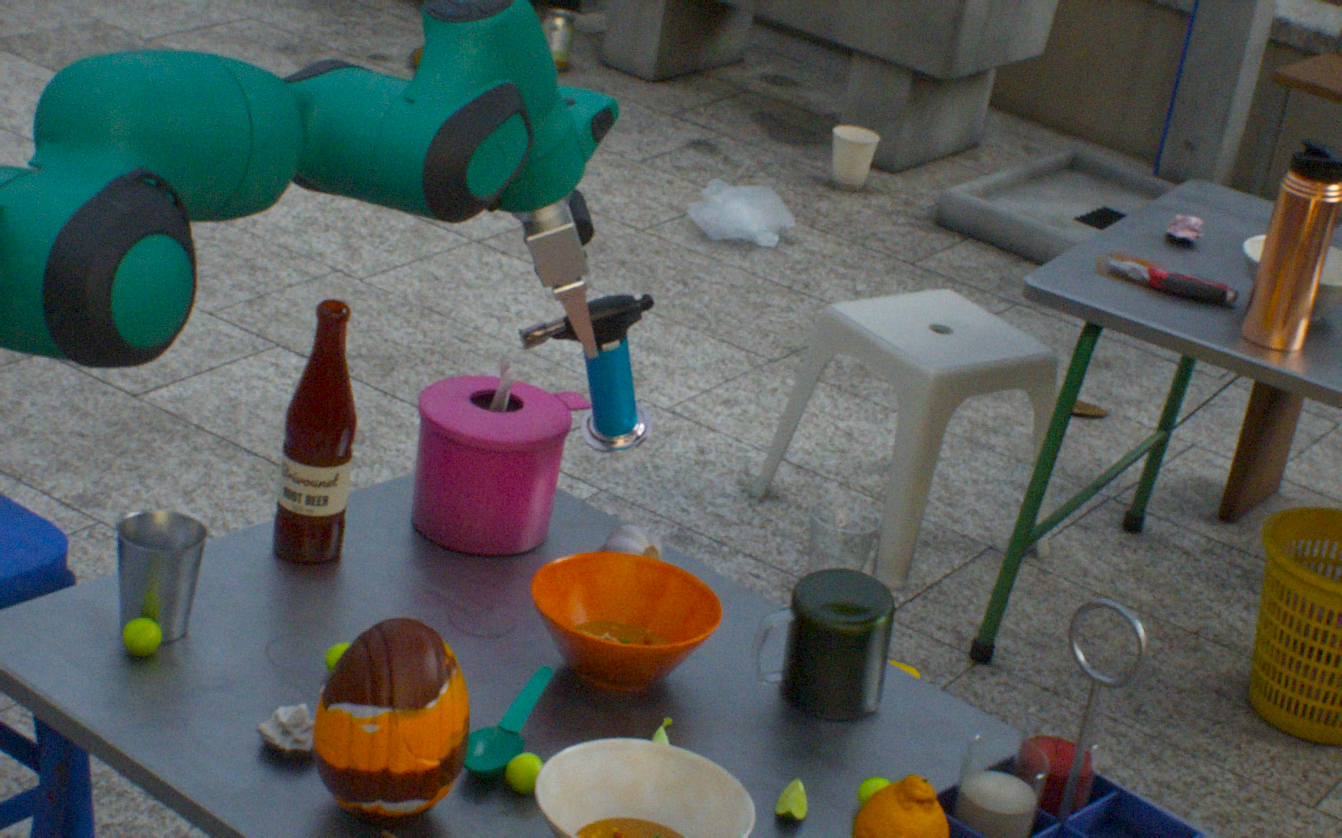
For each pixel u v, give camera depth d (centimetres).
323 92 189.4
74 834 242.4
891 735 207.3
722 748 201.4
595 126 200.5
